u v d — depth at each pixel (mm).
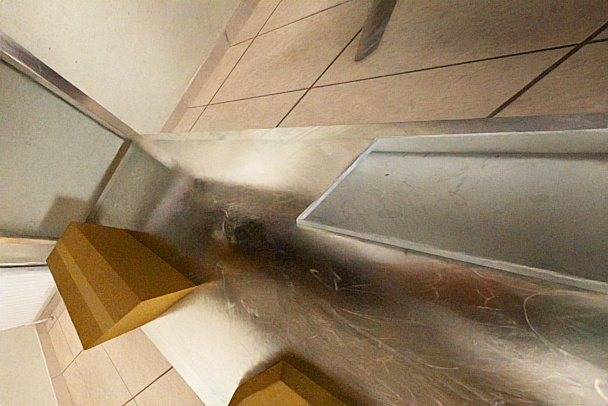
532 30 291
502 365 167
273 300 289
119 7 470
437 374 186
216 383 320
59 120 562
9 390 870
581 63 261
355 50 435
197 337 358
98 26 473
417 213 212
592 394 143
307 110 477
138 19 505
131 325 350
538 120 177
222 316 335
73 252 415
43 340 1168
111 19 477
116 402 716
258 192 336
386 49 400
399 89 375
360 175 250
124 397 694
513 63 296
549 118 174
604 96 247
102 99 586
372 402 209
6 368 954
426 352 193
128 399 680
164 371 604
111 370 768
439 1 362
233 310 325
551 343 155
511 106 290
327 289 251
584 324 149
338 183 258
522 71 290
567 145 158
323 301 252
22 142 549
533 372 158
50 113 539
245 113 591
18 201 657
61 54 470
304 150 301
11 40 366
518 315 166
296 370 252
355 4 453
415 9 382
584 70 259
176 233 442
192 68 674
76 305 361
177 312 398
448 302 190
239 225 347
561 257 158
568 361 150
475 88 315
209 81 720
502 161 184
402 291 210
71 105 553
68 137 606
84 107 510
